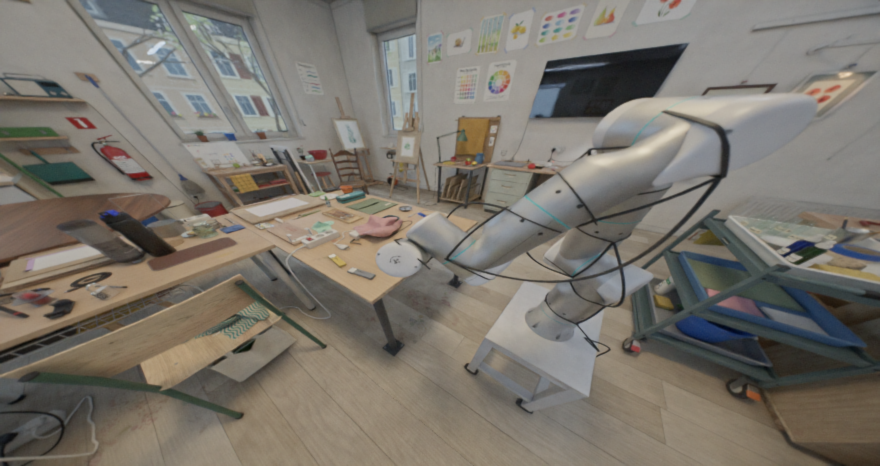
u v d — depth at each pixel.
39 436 0.789
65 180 1.846
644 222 2.340
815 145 1.501
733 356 0.912
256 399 0.929
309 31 2.696
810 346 0.708
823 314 0.793
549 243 2.118
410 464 0.752
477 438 0.814
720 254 1.941
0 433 0.828
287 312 1.353
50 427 0.836
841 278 0.610
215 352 0.737
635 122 0.281
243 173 2.382
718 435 0.821
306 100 3.013
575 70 1.846
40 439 0.812
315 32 2.747
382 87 3.174
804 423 0.764
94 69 1.747
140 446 0.795
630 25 1.609
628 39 1.653
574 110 2.011
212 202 2.552
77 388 0.968
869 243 0.782
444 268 1.758
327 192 1.614
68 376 0.450
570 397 0.592
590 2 1.643
